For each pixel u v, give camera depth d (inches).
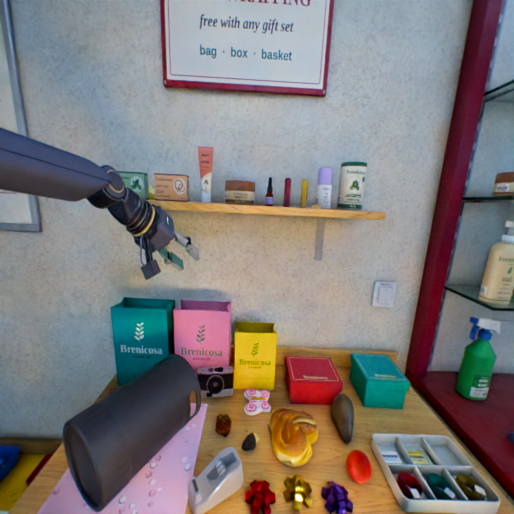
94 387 39.00
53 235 33.90
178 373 24.69
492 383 36.05
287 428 24.68
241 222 33.86
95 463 17.19
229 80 29.68
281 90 29.99
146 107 30.72
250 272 35.37
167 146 31.70
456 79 30.52
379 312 36.94
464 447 28.09
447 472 22.35
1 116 30.33
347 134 31.68
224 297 36.12
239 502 20.33
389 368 31.87
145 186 26.81
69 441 20.50
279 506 20.20
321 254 34.81
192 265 35.04
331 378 30.48
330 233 34.34
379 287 35.63
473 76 28.38
